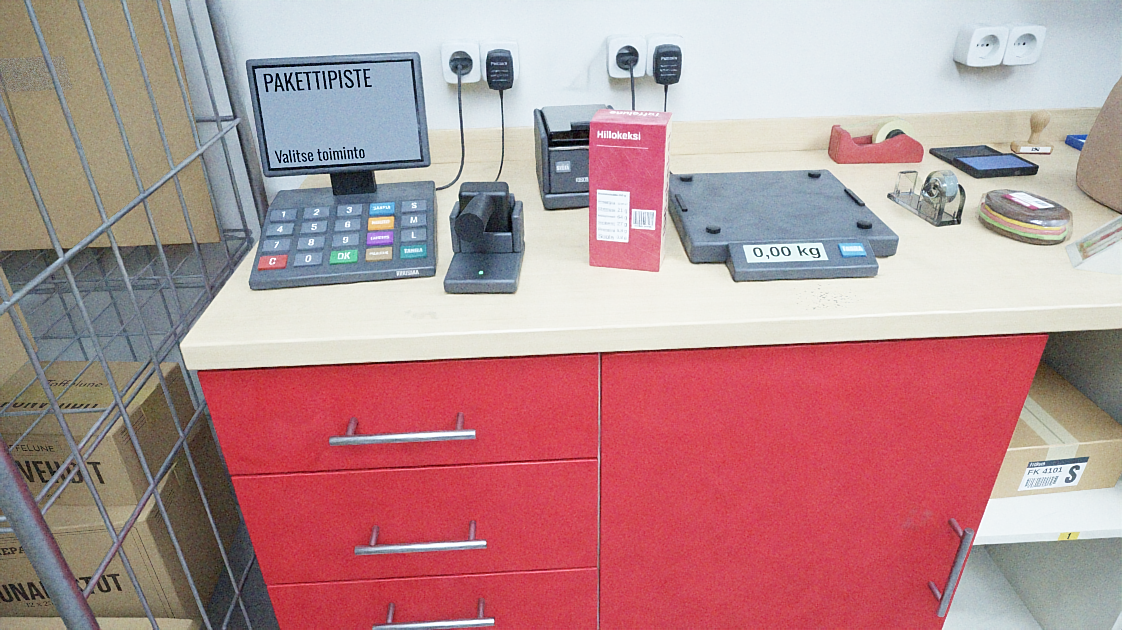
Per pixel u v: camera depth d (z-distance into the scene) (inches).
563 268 37.55
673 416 35.71
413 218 39.29
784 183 43.89
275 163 39.70
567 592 41.61
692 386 34.87
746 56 50.70
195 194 46.69
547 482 37.42
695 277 36.38
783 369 34.64
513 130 51.80
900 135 49.78
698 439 36.51
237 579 56.83
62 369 50.74
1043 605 53.46
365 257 36.86
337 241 37.75
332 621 41.83
